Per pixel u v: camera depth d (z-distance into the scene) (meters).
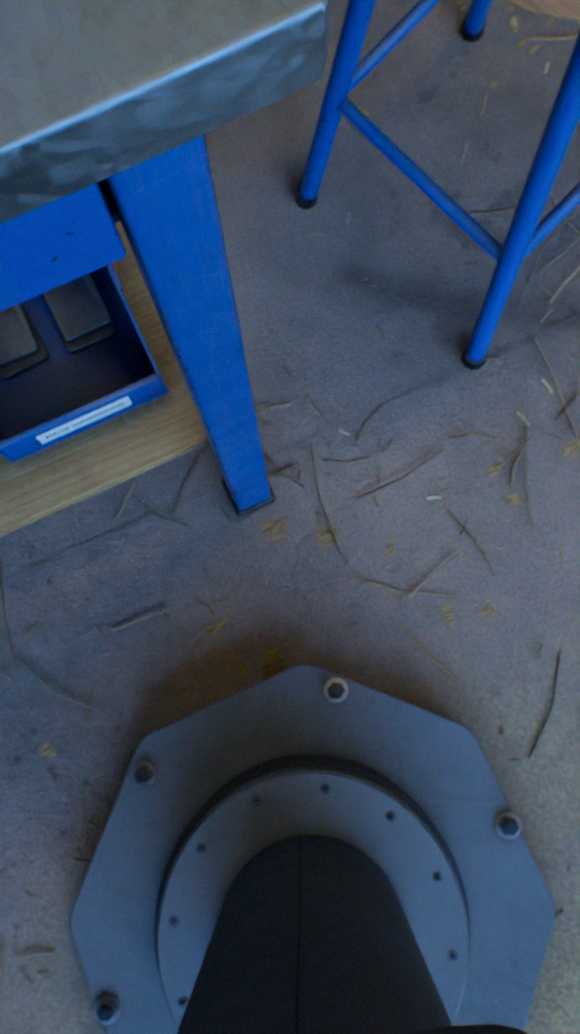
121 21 0.273
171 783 1.036
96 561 1.120
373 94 1.195
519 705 1.090
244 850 0.935
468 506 1.123
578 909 1.060
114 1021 1.003
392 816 0.937
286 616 1.108
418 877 0.929
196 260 0.472
